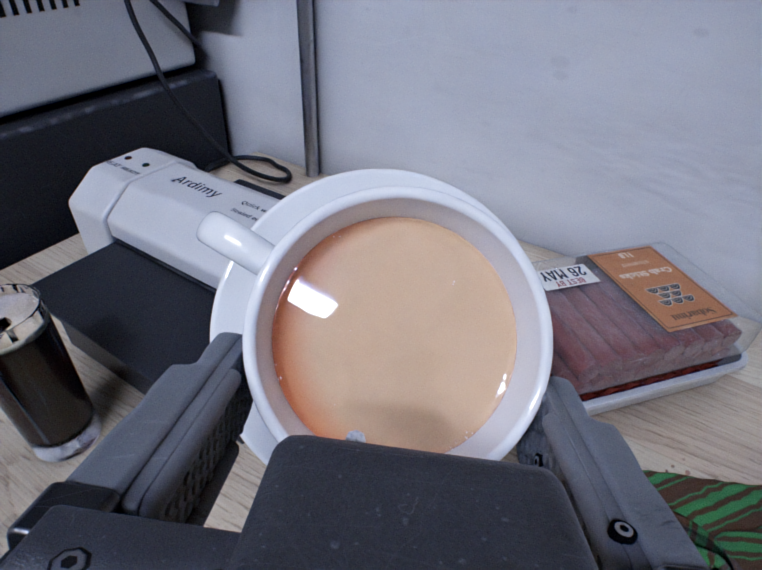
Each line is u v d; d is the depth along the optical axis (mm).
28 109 479
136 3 526
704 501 298
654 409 356
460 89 480
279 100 613
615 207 458
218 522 280
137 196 413
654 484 306
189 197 405
